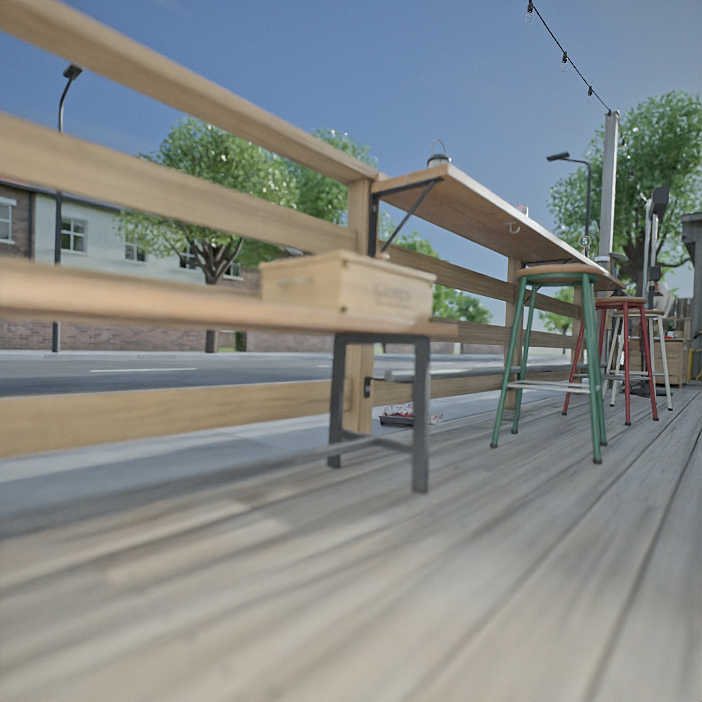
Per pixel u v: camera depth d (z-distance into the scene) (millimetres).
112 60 981
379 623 619
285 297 1062
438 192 1610
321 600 669
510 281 2875
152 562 765
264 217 1326
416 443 1177
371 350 1691
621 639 601
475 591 709
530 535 931
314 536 890
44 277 911
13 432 882
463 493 1185
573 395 3973
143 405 1075
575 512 1074
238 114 1197
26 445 899
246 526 926
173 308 620
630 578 767
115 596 661
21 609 622
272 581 720
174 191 1112
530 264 2895
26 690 481
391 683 510
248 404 1310
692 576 780
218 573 736
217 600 660
